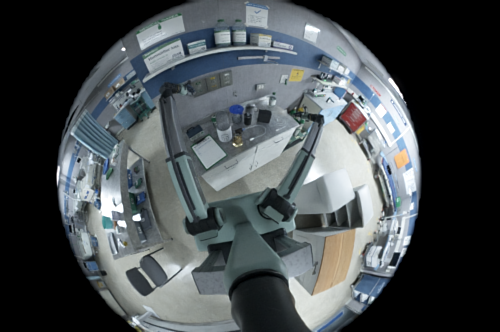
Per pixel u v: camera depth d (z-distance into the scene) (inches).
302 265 10.09
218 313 37.86
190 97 28.79
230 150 37.32
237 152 37.03
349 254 25.41
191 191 15.05
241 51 19.85
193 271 10.32
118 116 66.72
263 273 3.25
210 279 9.87
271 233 20.80
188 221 15.50
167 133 12.87
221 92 33.24
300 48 19.65
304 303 36.85
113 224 27.34
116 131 89.50
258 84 35.41
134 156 79.44
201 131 37.17
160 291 40.92
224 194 67.39
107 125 57.20
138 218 51.37
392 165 38.24
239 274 3.51
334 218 57.44
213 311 38.55
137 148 82.43
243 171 58.15
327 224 56.71
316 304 33.28
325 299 33.42
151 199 66.19
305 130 68.57
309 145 18.63
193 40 11.10
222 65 23.07
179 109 30.39
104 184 34.07
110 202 30.82
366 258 33.50
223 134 33.43
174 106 14.79
